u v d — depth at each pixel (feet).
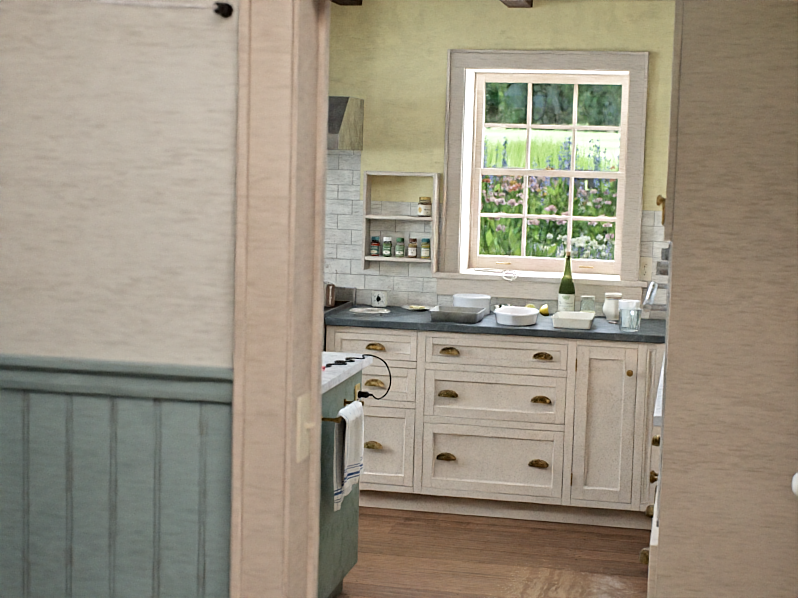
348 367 16.678
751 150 11.063
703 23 11.046
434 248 22.857
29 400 8.099
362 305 23.348
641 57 22.175
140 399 7.954
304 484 8.134
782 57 10.947
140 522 8.027
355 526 17.713
